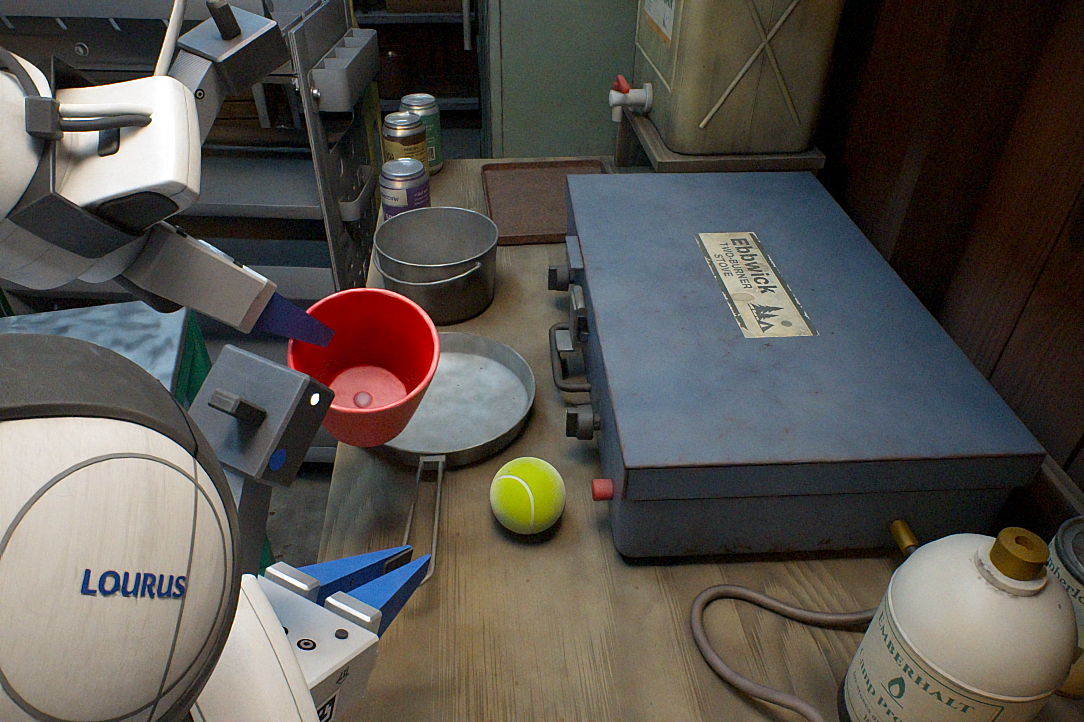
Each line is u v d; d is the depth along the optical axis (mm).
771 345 670
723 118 962
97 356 157
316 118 1228
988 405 607
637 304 721
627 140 1268
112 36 1121
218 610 158
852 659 564
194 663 151
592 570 626
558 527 662
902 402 609
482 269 883
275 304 481
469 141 3502
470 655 564
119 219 342
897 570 473
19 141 315
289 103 3813
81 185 331
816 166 1003
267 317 480
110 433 143
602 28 1258
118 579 135
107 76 1182
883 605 468
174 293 401
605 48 1278
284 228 1680
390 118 1139
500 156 1378
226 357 284
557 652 566
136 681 138
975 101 789
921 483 578
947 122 800
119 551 136
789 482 569
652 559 636
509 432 720
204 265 408
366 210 1569
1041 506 646
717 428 582
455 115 3778
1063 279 751
